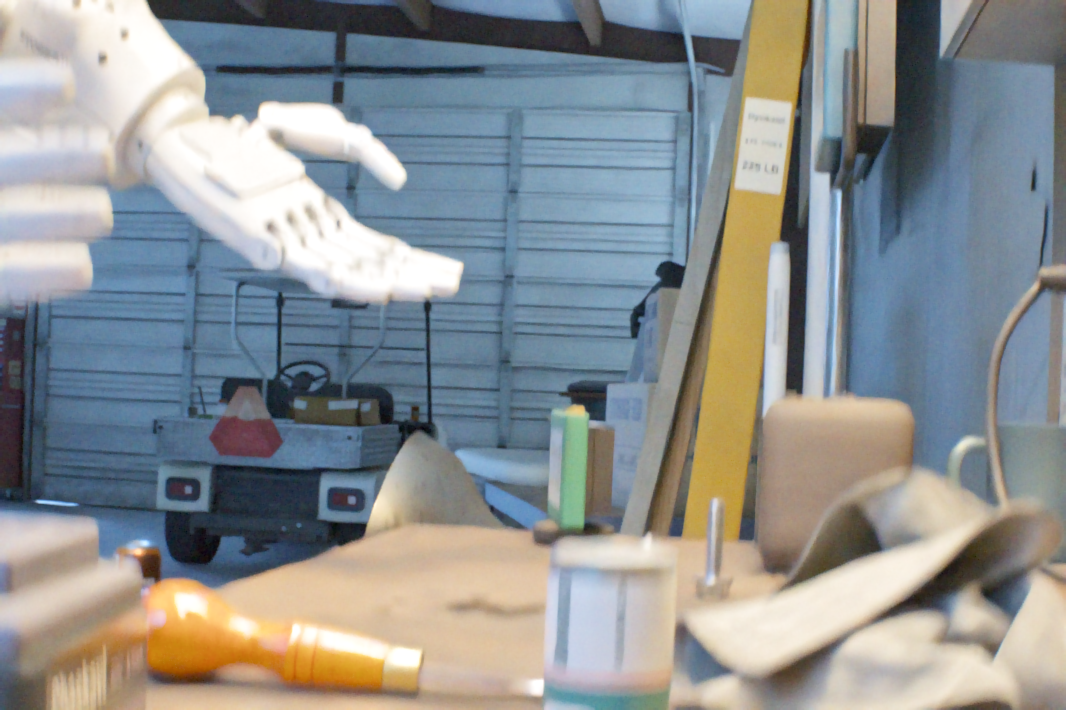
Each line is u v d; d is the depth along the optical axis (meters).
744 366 2.026
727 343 2.029
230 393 8.862
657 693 0.401
